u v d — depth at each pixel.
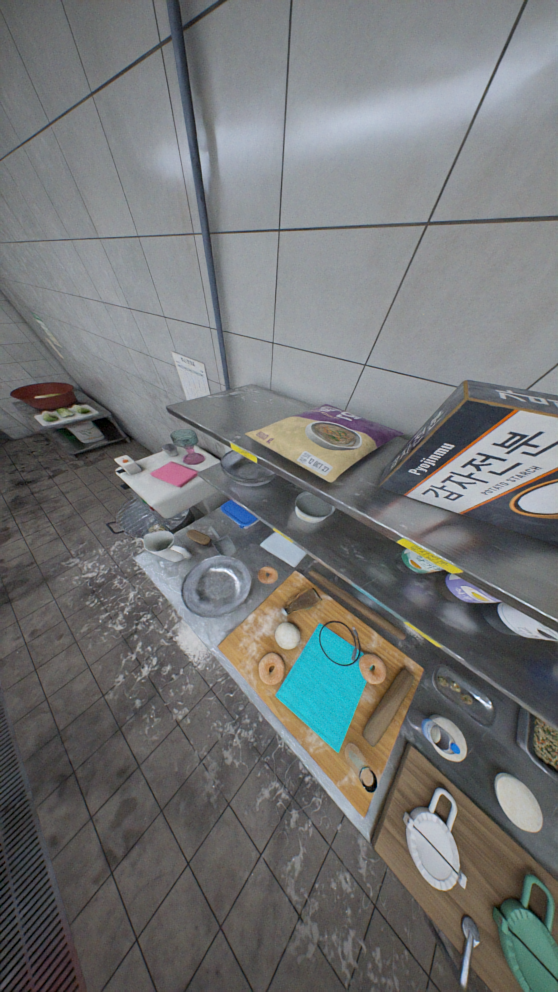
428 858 0.475
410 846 0.481
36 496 2.088
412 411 0.423
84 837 0.859
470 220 0.245
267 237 0.380
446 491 0.289
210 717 1.110
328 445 0.349
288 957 0.727
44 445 2.672
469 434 0.220
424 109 0.220
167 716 1.105
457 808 0.526
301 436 0.363
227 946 0.734
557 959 0.406
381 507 0.313
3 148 0.657
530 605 0.225
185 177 0.398
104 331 1.103
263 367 0.589
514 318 0.271
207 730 1.078
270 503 0.681
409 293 0.315
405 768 0.565
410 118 0.227
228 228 0.410
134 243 0.582
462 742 0.600
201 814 0.910
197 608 0.777
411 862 0.473
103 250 0.682
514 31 0.176
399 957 0.736
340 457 0.333
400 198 0.265
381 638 0.764
